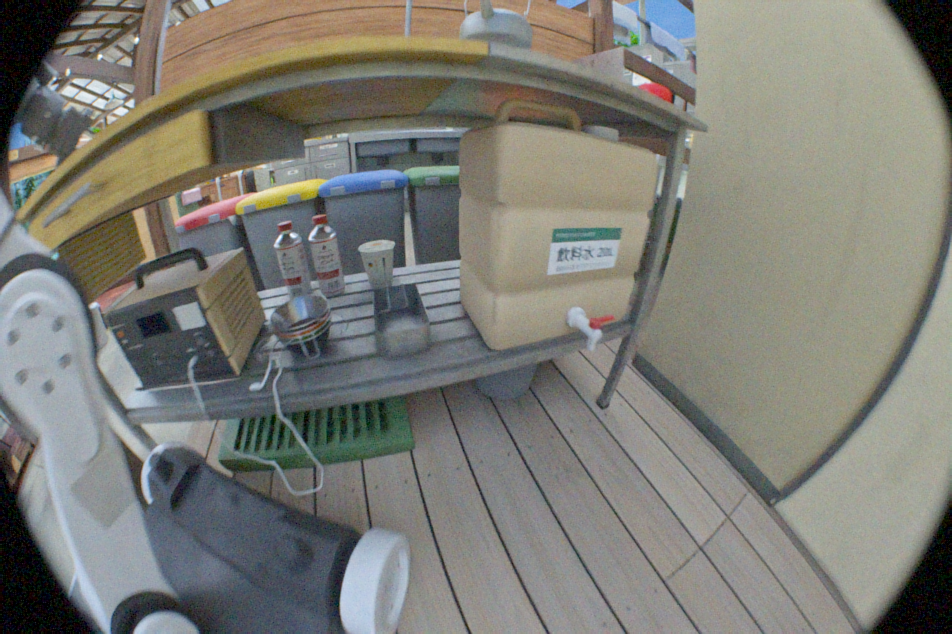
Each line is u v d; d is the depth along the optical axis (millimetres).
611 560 372
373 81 276
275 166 1770
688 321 651
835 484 188
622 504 479
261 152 298
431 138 2188
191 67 318
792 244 342
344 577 221
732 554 296
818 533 177
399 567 333
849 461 172
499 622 284
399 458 588
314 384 392
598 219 415
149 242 1504
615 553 383
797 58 161
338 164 1991
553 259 422
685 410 669
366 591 210
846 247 219
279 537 234
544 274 431
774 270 396
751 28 213
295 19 402
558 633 255
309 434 549
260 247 833
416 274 775
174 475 239
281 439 546
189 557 157
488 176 358
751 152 375
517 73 258
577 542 417
